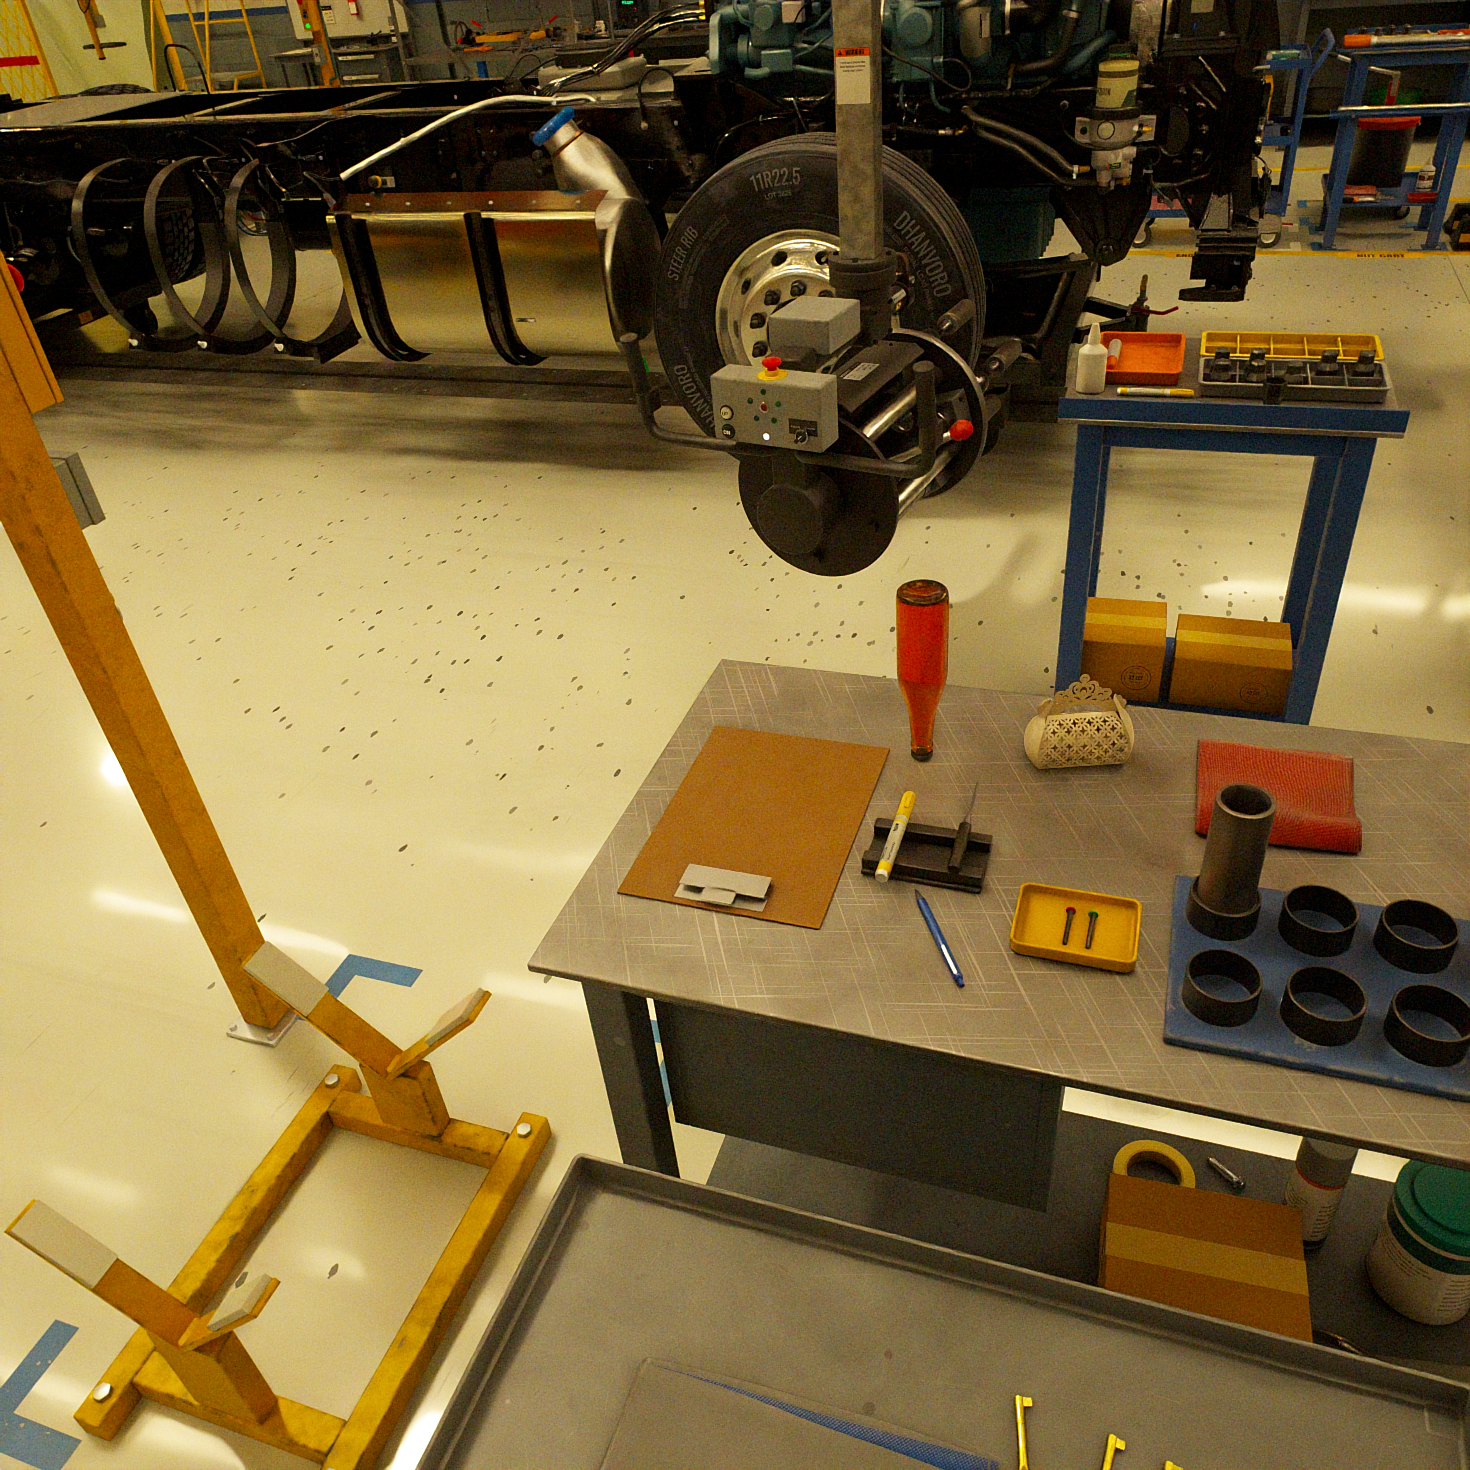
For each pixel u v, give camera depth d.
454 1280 1.852
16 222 5.742
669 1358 0.930
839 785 1.411
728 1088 1.386
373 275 4.138
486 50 7.951
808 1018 1.131
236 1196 2.008
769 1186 1.771
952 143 3.901
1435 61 5.570
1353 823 1.252
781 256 3.604
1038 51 3.879
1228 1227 1.534
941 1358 0.913
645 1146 1.414
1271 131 6.160
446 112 4.396
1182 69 3.562
